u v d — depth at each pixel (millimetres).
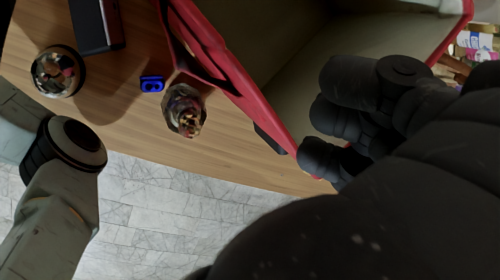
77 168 240
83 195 220
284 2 372
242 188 1554
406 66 63
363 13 353
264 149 511
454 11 211
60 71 271
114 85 352
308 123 251
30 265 117
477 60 562
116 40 264
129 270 1484
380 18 310
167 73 378
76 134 256
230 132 465
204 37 137
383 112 70
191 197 1436
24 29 262
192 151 451
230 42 343
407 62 64
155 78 335
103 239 1314
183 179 1367
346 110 90
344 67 71
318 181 617
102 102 354
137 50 346
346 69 70
